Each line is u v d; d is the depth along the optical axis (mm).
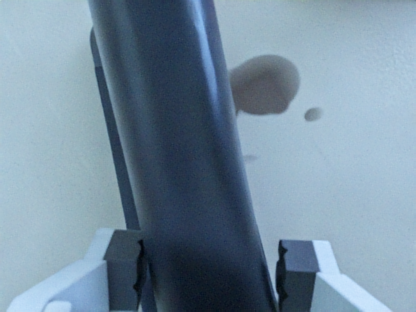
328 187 215
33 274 200
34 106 215
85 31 224
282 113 222
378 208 215
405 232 213
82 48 223
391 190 217
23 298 112
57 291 115
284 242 139
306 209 213
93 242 134
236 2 232
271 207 212
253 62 225
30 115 214
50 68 219
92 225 205
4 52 220
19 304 111
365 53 231
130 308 135
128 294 133
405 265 210
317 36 231
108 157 212
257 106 221
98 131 215
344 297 119
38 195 207
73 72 220
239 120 220
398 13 236
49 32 223
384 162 219
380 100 226
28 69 219
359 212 214
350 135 221
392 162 220
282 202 213
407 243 212
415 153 221
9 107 214
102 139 214
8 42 221
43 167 210
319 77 227
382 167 219
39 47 221
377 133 222
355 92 226
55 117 215
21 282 199
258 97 222
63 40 223
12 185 207
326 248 137
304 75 226
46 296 113
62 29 224
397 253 211
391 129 223
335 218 212
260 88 223
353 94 226
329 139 220
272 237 209
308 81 226
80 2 227
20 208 205
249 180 214
